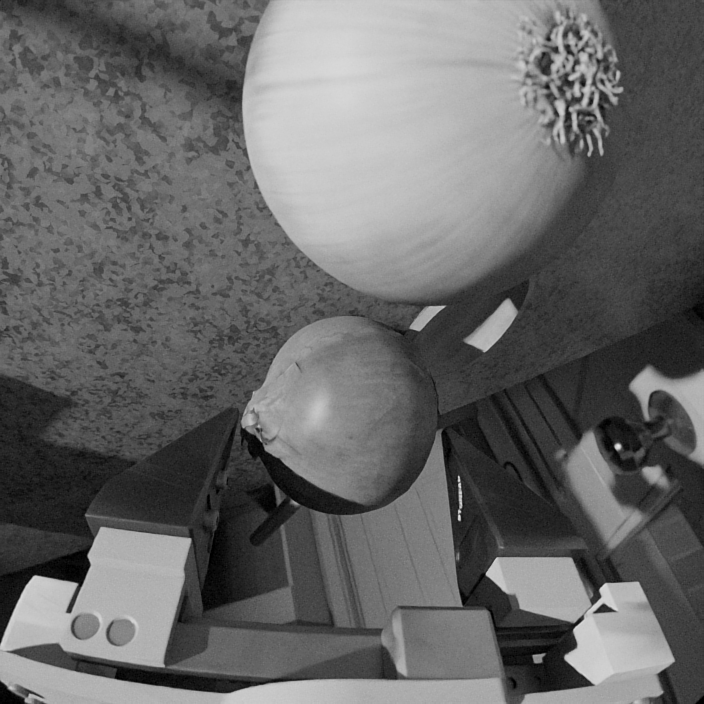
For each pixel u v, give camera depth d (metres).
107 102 0.100
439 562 1.880
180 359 0.174
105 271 0.136
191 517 0.099
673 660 0.086
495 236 0.067
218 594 1.973
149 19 0.090
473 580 0.118
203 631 0.088
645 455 0.336
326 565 1.899
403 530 2.024
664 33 0.118
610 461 0.355
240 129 0.115
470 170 0.059
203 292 0.153
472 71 0.053
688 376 0.280
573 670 0.097
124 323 0.154
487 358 0.231
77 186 0.114
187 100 0.106
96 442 0.201
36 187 0.110
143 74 0.098
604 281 0.207
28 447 0.191
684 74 0.131
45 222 0.118
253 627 0.100
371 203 0.064
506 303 0.188
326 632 0.102
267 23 0.065
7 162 0.103
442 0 0.052
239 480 0.264
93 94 0.098
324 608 1.755
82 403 0.179
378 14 0.053
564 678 0.100
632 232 0.185
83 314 0.146
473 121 0.056
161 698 0.075
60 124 0.101
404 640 0.082
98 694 0.072
